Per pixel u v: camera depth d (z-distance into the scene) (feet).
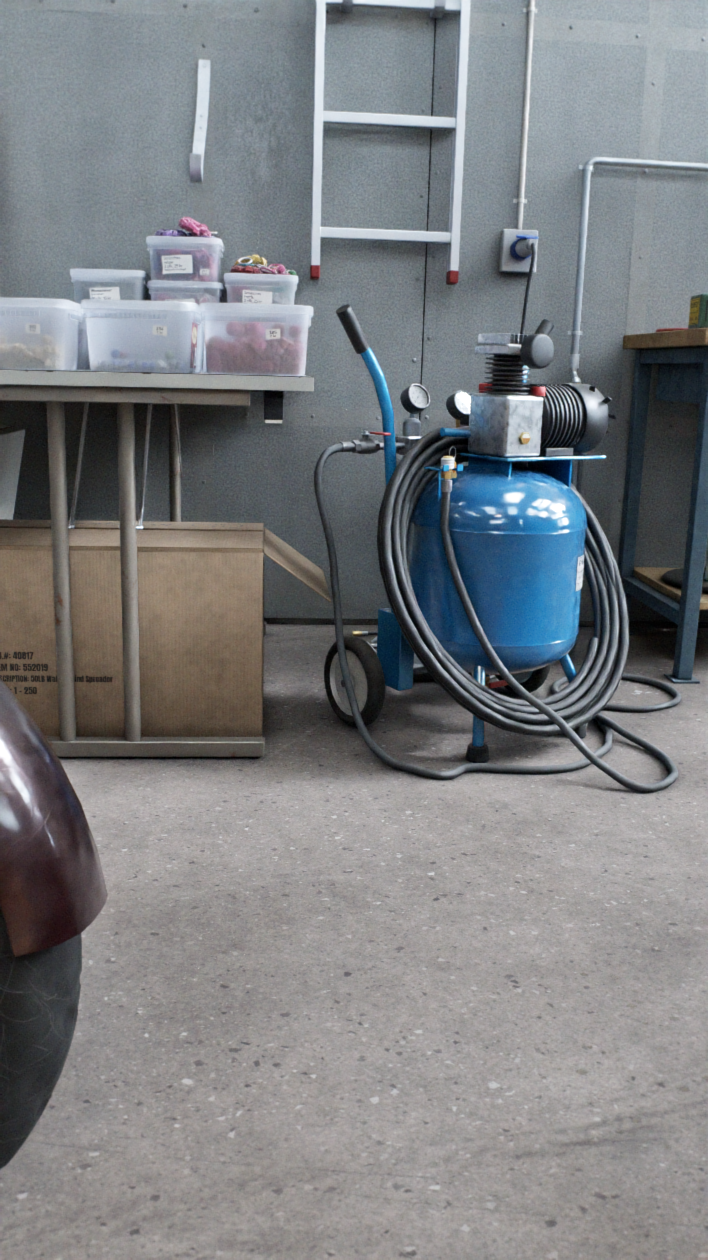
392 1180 3.238
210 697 6.895
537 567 6.639
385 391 6.955
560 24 9.214
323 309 9.649
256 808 6.003
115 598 6.683
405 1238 3.013
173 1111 3.515
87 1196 3.128
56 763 2.607
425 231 9.556
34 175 9.159
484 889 5.132
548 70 9.302
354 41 9.113
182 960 4.432
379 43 9.133
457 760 6.844
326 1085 3.674
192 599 6.727
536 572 6.645
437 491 6.724
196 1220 3.054
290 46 9.079
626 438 10.175
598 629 7.505
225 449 9.883
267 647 9.473
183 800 6.080
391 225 9.519
